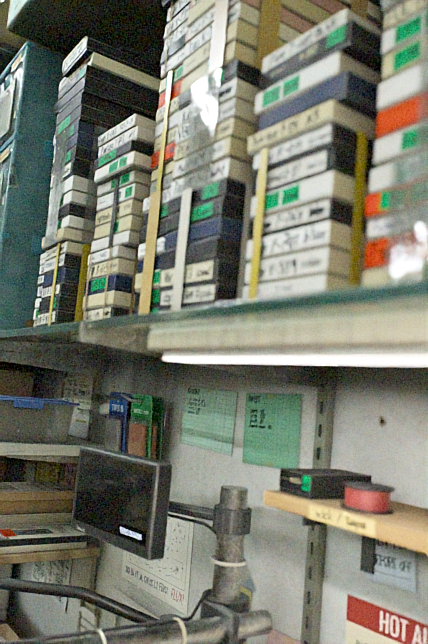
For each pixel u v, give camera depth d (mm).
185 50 610
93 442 1125
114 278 702
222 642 633
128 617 798
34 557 997
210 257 507
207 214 522
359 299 277
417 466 586
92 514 776
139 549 699
